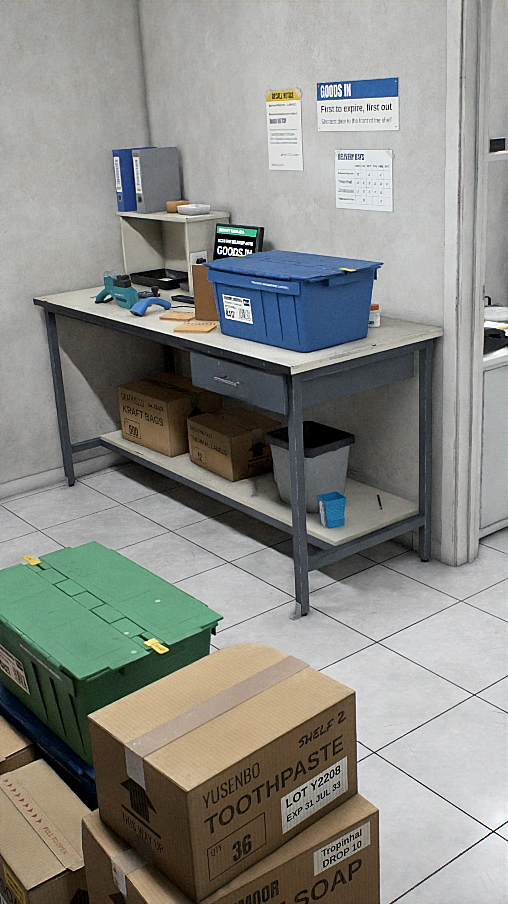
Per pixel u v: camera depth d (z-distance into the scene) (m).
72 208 4.468
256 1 3.805
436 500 3.691
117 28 4.397
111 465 4.909
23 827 1.927
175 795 1.464
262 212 4.092
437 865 2.274
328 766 1.650
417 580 3.605
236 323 3.419
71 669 1.933
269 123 3.915
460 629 3.262
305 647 3.206
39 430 4.628
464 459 3.570
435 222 3.364
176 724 1.592
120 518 4.292
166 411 4.295
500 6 5.831
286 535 4.035
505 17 5.878
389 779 2.568
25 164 4.285
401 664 3.081
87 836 1.692
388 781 2.561
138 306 3.881
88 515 4.343
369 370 3.357
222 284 3.405
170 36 4.298
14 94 4.184
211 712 1.618
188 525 4.183
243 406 4.548
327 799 1.669
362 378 3.345
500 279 6.415
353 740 1.682
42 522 4.296
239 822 1.530
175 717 1.611
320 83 3.634
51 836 1.895
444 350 3.459
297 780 1.603
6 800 2.005
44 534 4.173
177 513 4.312
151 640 2.015
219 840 1.507
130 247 4.617
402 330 3.429
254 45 3.877
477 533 3.722
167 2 4.255
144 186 4.336
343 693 1.649
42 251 4.428
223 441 4.023
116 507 4.413
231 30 3.965
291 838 1.627
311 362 3.099
